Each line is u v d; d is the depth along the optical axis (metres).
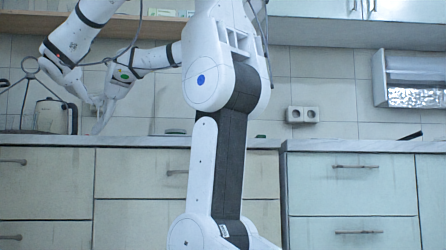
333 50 2.699
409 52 2.753
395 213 1.967
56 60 1.520
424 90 2.627
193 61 1.565
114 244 1.819
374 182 1.980
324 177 1.958
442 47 2.724
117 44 2.556
